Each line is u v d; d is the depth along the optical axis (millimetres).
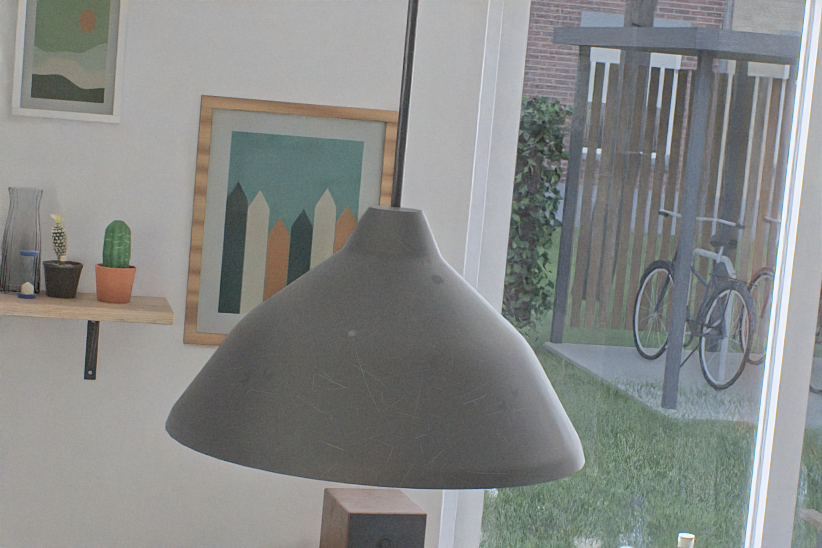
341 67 3751
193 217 3715
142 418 3766
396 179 1656
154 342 3749
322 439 1517
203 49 3689
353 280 1609
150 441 3775
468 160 3831
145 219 3711
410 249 1631
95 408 3743
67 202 3675
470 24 3794
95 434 3750
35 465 3734
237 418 1557
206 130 3696
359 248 1636
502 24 3951
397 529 3596
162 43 3671
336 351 1553
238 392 1574
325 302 1597
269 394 1553
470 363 1569
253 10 3699
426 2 3769
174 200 3718
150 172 3701
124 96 3670
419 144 3806
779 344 4155
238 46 3702
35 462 3733
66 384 3724
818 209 4107
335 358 1549
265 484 3838
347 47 3748
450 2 3779
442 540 4019
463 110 3815
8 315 3484
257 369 1576
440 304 1602
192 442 1581
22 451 3724
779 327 4160
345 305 1588
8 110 3627
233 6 3689
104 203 3690
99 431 3751
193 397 1623
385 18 3756
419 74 3786
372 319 1573
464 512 4084
